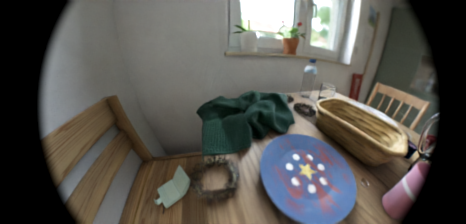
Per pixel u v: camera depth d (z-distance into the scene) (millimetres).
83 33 167
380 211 74
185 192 341
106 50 285
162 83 528
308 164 186
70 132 129
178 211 283
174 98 589
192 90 600
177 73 531
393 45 828
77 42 154
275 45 727
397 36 731
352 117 282
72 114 156
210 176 180
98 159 200
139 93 507
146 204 277
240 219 116
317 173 165
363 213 85
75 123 147
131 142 377
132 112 463
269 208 129
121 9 287
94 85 242
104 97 278
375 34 786
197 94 621
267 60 638
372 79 1277
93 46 219
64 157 100
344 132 203
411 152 118
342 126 208
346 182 130
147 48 422
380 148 120
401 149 103
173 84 551
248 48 570
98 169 187
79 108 181
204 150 233
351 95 961
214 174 184
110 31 287
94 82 241
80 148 149
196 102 643
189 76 558
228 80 634
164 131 670
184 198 331
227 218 117
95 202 136
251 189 159
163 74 509
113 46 321
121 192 267
